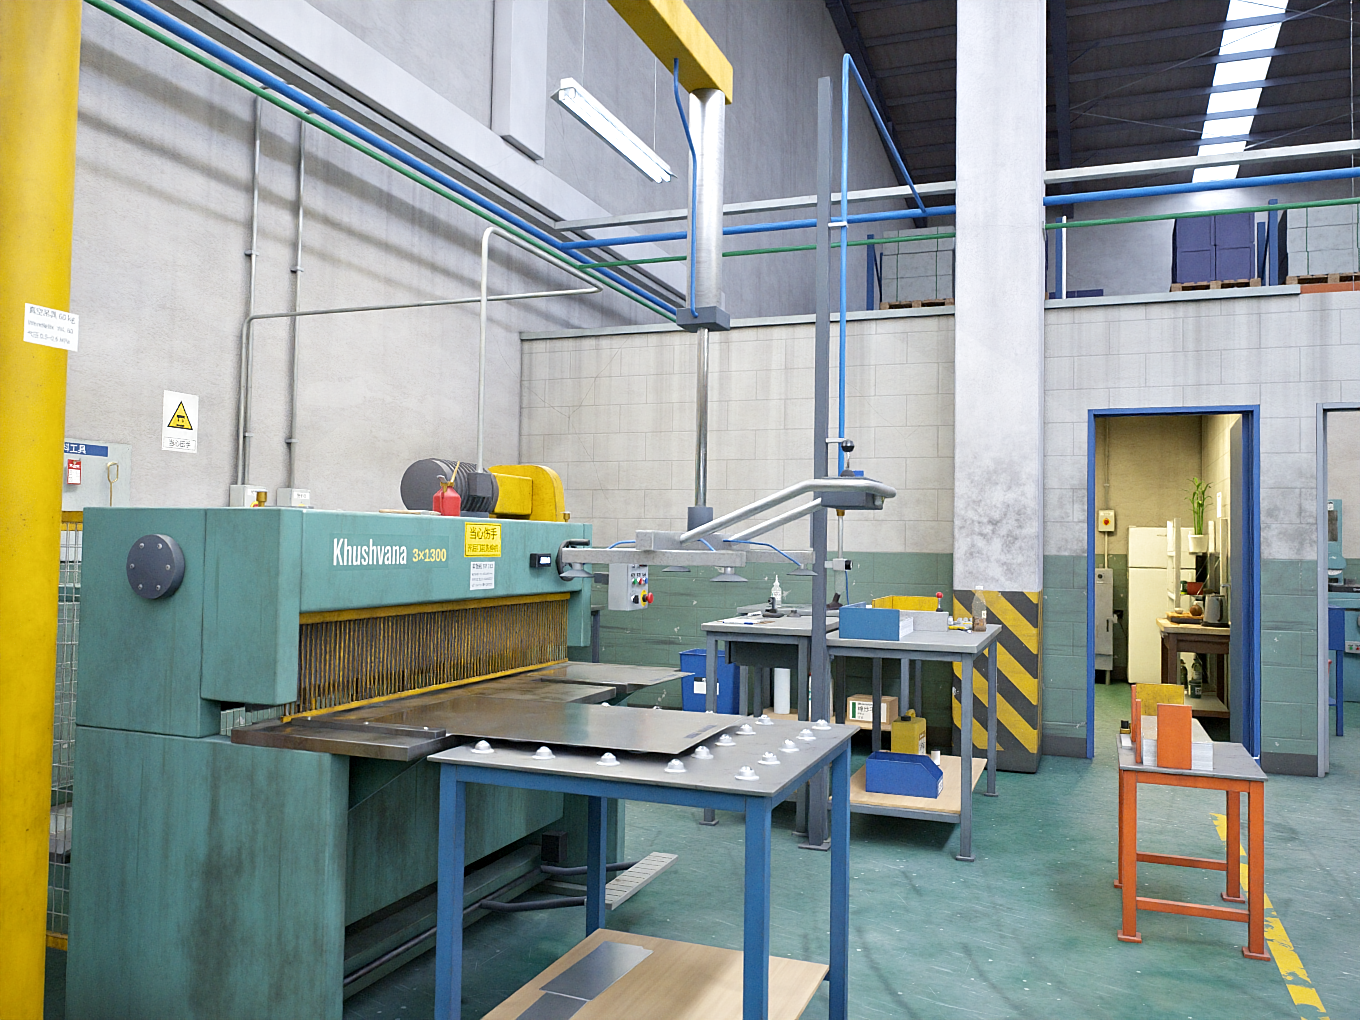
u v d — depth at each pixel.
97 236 4.444
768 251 7.004
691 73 2.390
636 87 9.703
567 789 2.143
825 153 4.429
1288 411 5.974
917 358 6.729
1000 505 5.916
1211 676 8.844
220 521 2.416
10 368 1.942
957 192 6.077
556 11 8.250
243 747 2.367
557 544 3.573
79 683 2.553
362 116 5.547
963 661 4.225
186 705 2.430
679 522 7.263
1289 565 5.941
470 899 3.260
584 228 7.471
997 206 5.987
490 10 7.345
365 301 6.091
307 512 2.434
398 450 6.386
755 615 5.283
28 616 1.951
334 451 5.845
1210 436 9.286
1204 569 9.743
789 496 2.209
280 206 5.449
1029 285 5.907
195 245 4.932
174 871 2.424
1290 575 5.938
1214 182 5.943
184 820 2.419
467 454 7.093
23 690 1.943
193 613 2.434
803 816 4.507
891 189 6.651
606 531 7.457
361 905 2.710
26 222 1.959
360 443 6.053
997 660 5.888
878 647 4.328
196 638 2.428
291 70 5.025
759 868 1.994
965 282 6.033
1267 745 5.944
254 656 2.366
